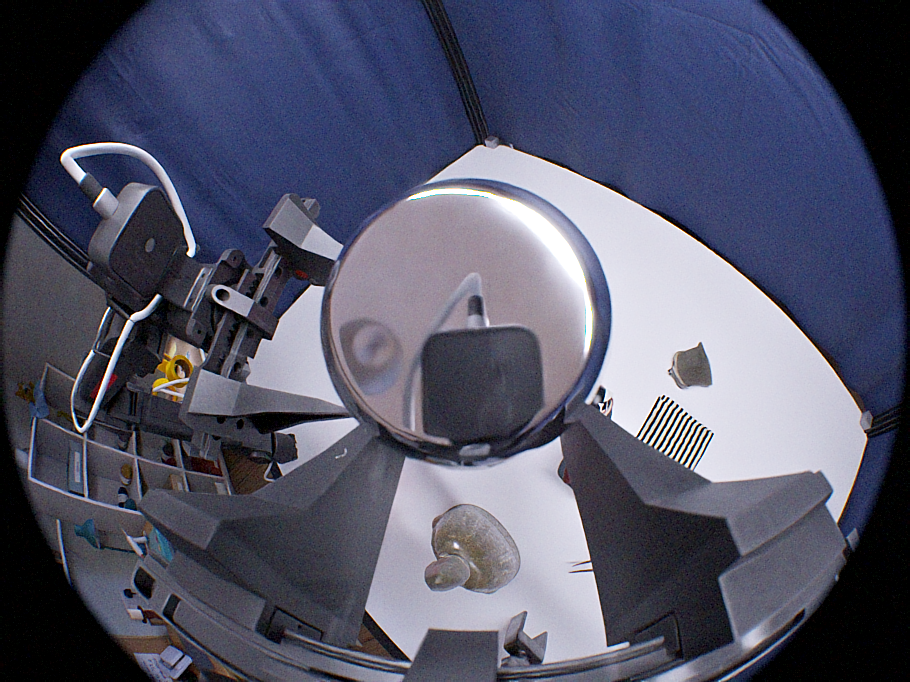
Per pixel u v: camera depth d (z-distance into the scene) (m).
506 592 0.341
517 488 0.410
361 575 0.063
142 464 0.938
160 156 0.309
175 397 0.877
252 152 0.448
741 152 0.255
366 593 0.063
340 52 0.409
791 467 0.243
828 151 0.102
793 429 0.266
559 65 0.404
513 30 0.386
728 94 0.201
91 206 0.232
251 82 0.341
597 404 0.252
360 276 0.051
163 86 0.217
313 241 0.148
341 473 0.062
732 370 0.359
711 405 0.355
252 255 0.591
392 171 0.703
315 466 0.064
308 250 0.146
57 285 0.469
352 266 0.051
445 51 0.510
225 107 0.345
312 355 0.633
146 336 0.158
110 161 0.221
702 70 0.206
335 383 0.051
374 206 0.737
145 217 0.083
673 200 0.467
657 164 0.426
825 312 0.242
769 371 0.326
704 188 0.379
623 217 0.538
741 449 0.305
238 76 0.316
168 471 1.097
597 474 0.062
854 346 0.187
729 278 0.414
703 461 0.327
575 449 0.077
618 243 0.519
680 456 0.341
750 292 0.387
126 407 0.251
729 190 0.327
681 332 0.417
